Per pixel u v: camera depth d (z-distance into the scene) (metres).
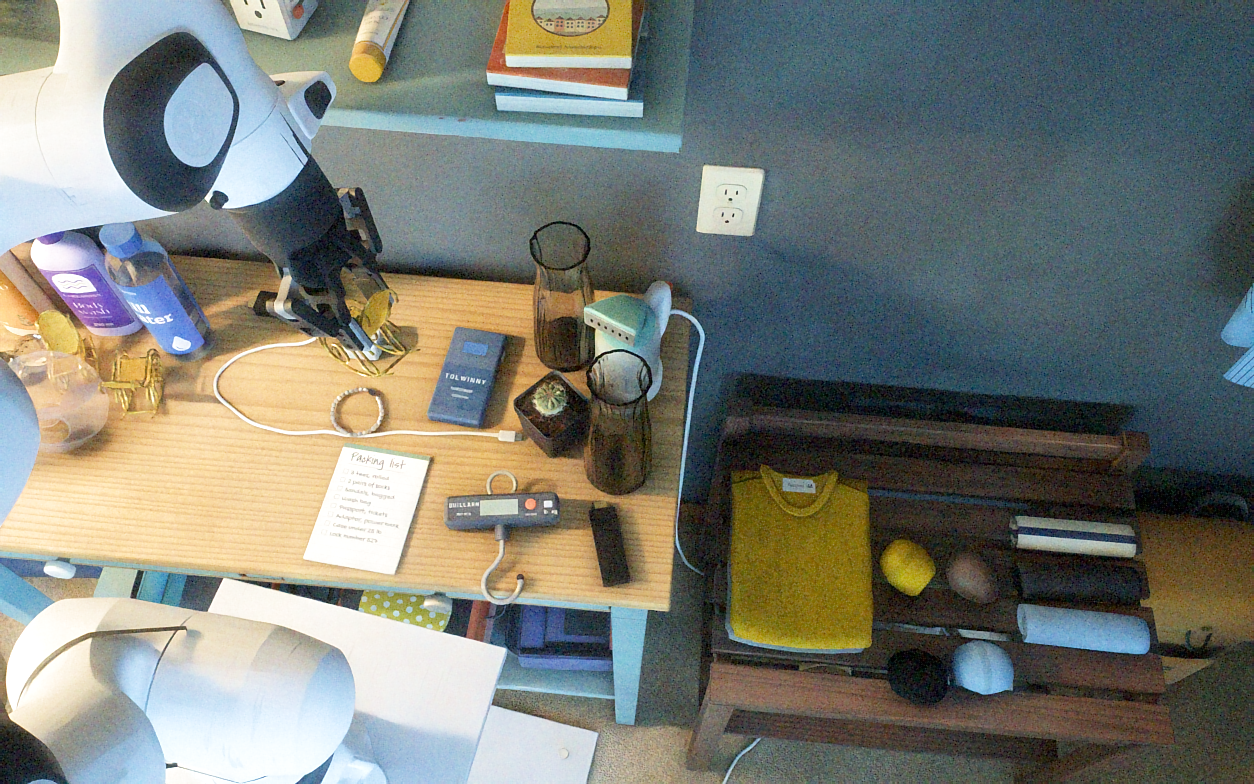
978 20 0.933
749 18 0.954
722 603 1.384
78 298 1.200
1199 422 1.505
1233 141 1.031
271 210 0.733
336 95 0.821
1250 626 1.541
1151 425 1.525
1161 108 1.002
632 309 1.097
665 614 1.888
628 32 0.793
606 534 1.138
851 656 1.349
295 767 0.730
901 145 1.076
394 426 1.217
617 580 1.111
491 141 1.126
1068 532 1.396
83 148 0.575
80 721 0.611
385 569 1.123
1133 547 1.392
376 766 1.052
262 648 0.738
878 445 1.523
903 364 1.441
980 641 1.323
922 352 1.410
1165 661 1.683
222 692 0.716
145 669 0.721
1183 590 1.518
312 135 0.742
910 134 1.062
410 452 1.200
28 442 0.488
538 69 0.791
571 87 0.792
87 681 0.652
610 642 1.599
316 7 0.866
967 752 1.639
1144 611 1.384
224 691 0.716
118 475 1.181
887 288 1.292
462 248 1.299
